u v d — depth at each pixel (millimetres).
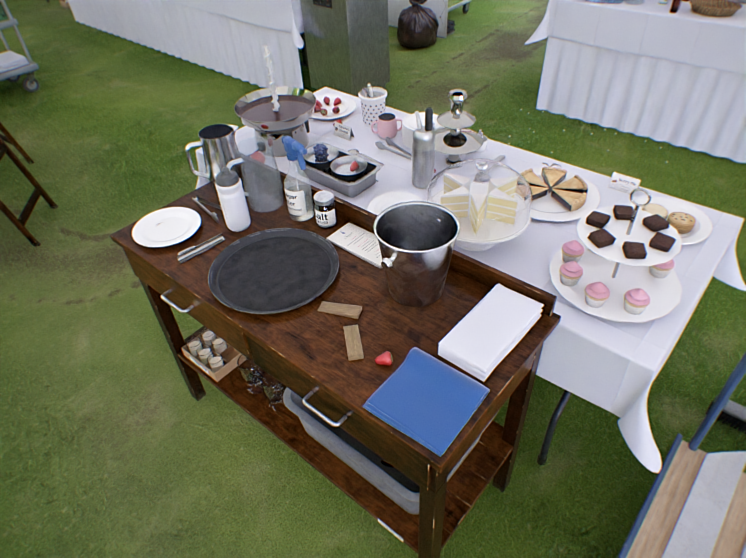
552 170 1914
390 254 1275
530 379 1468
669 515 1609
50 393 2292
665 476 1697
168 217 1729
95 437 2123
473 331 1266
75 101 4534
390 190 1946
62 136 4050
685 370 2236
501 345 1231
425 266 1273
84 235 3122
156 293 1835
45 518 1893
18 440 2116
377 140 2228
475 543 1758
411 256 1246
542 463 1945
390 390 1193
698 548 1532
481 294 1416
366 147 2188
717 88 3224
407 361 1243
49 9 6570
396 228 1409
